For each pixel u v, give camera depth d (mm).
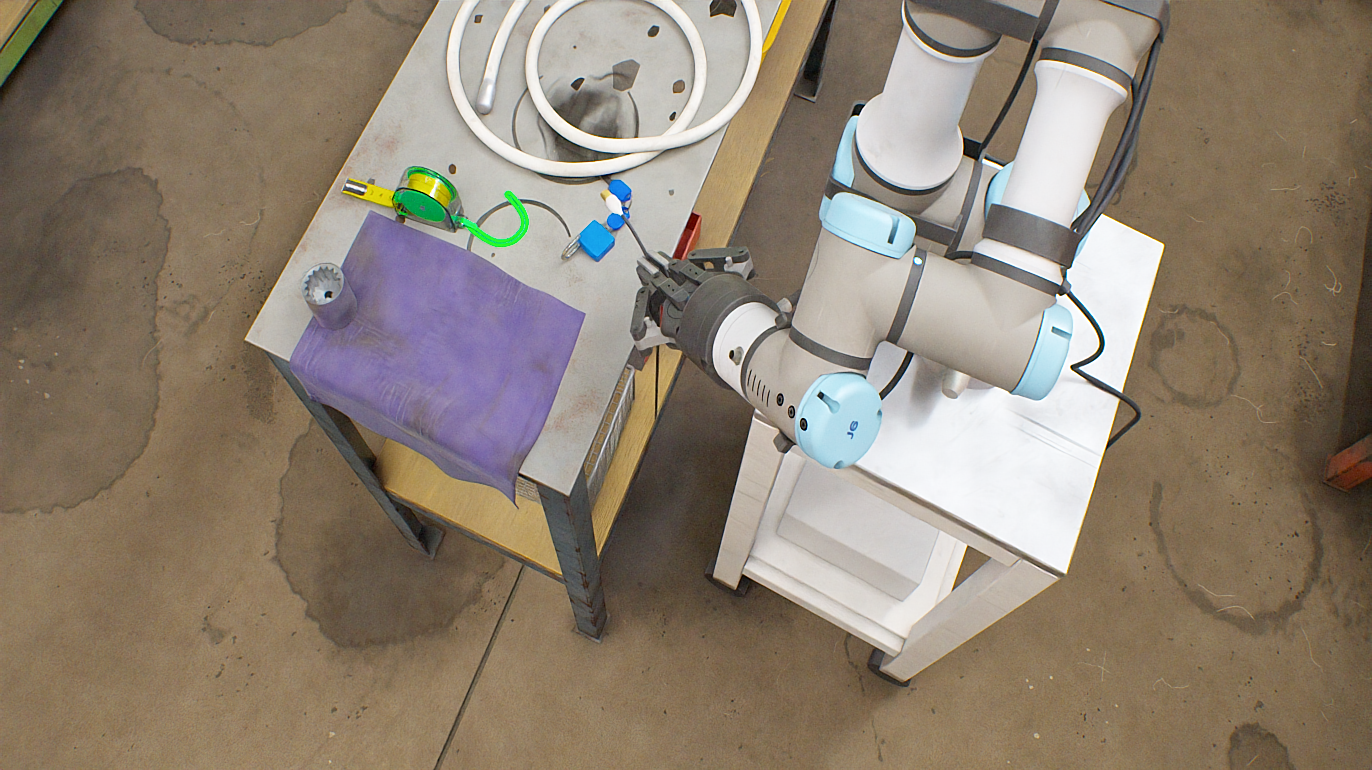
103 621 1626
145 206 1887
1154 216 1905
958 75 734
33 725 1568
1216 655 1625
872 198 849
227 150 1930
